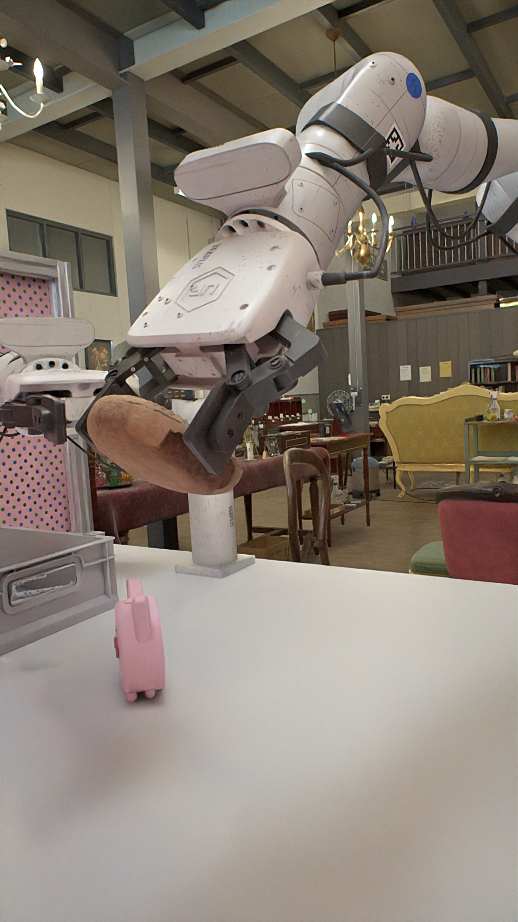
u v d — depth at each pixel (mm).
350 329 7026
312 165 420
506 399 5803
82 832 505
